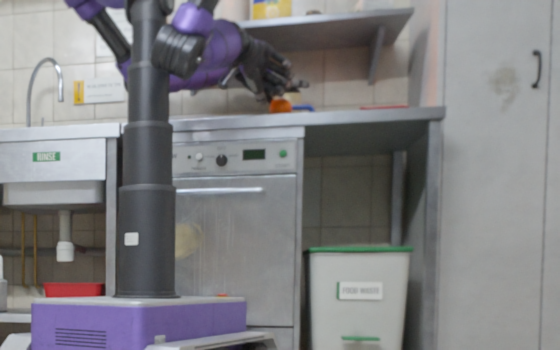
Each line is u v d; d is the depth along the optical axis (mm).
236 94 2977
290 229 2337
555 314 2319
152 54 1787
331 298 2399
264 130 2347
